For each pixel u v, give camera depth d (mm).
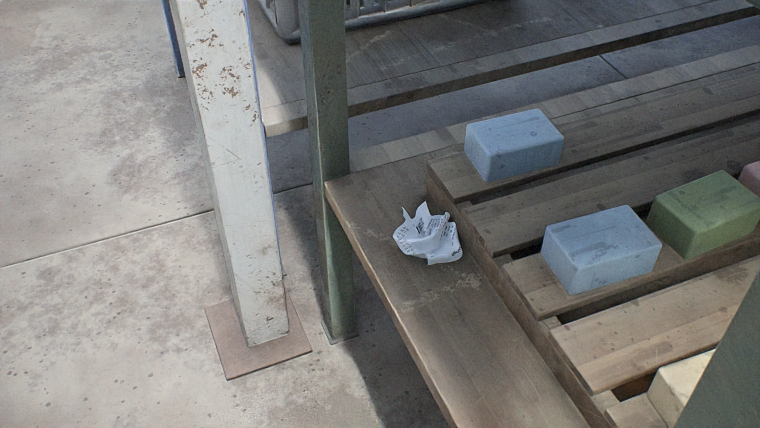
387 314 1048
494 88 1455
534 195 730
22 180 1253
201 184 1247
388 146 848
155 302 1063
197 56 685
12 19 1638
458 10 1116
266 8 1069
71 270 1107
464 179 747
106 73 1488
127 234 1167
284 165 1284
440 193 756
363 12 1055
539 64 1026
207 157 780
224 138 757
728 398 269
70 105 1408
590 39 1056
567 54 1035
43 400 948
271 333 999
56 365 986
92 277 1097
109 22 1632
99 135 1342
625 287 649
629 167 761
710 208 662
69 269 1108
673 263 665
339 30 688
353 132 1352
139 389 959
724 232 663
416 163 826
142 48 1556
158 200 1218
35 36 1588
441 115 1391
